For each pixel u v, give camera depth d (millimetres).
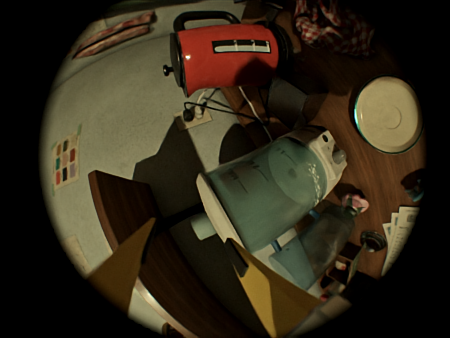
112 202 131
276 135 376
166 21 453
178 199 331
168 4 355
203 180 165
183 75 180
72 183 236
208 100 447
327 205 278
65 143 253
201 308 149
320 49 154
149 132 364
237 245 71
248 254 62
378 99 107
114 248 96
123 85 386
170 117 395
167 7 371
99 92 350
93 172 116
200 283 244
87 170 270
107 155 307
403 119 79
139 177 320
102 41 308
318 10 96
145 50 469
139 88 399
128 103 372
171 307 94
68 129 270
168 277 150
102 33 263
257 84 266
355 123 162
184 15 164
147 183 321
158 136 368
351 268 167
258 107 396
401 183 98
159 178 335
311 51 171
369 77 107
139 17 335
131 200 189
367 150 154
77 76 329
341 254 205
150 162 340
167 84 431
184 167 361
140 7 290
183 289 159
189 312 112
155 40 508
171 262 198
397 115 87
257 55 192
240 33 167
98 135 312
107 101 351
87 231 212
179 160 363
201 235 172
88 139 296
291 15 151
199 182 174
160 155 354
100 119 327
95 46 298
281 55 204
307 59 188
